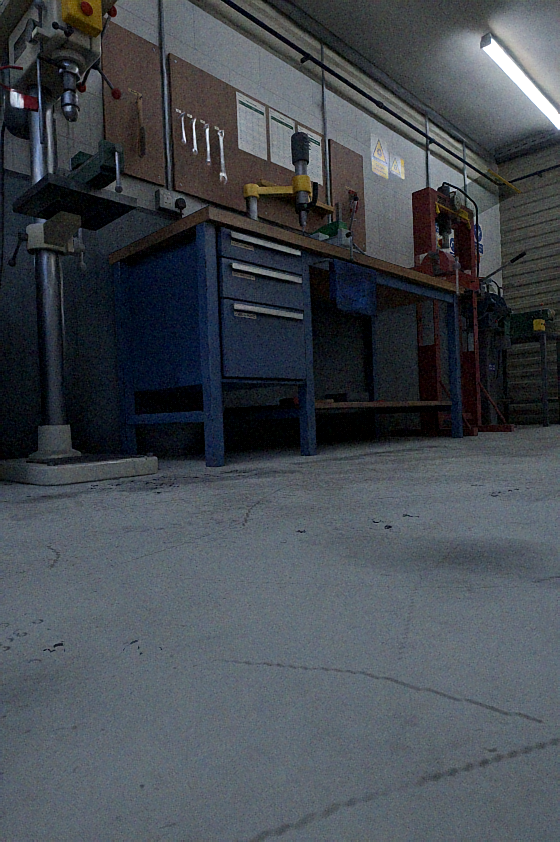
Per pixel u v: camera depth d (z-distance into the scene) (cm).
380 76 381.5
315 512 92.1
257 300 202.2
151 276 219.9
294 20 327.6
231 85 286.2
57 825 22.3
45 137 183.8
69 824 22.3
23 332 207.3
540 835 20.7
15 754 27.2
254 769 25.3
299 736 27.8
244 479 146.7
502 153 509.9
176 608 47.6
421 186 426.2
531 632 39.5
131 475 165.1
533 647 37.0
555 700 30.2
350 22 341.4
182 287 205.2
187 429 260.7
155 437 247.8
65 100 167.9
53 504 114.2
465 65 388.6
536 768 24.6
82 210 171.6
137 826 22.0
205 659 37.2
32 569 62.6
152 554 67.4
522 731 27.4
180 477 158.7
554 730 27.4
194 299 200.2
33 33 161.0
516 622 41.4
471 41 363.5
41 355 183.8
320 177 333.0
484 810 22.1
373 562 59.7
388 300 330.2
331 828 21.5
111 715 30.5
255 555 64.9
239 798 23.4
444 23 345.6
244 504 103.8
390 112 384.4
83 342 224.3
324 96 338.6
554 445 227.0
